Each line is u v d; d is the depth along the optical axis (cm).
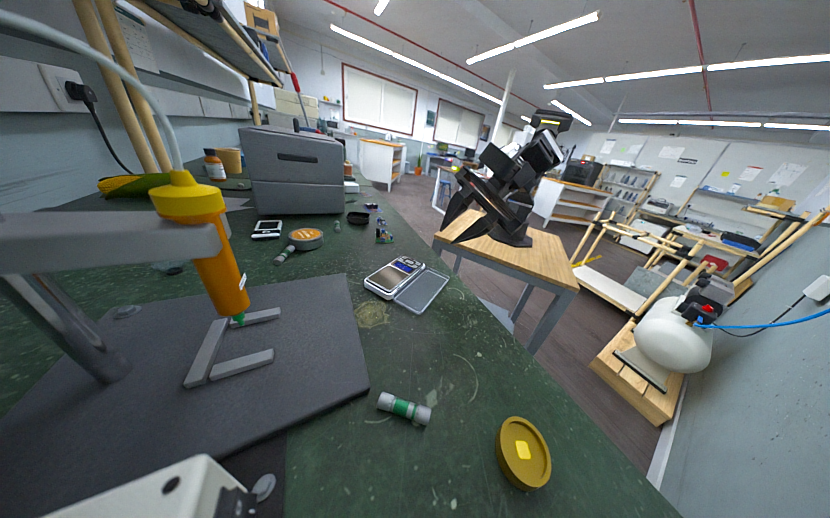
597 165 405.1
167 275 27.0
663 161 353.7
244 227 41.9
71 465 11.2
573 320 148.6
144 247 11.9
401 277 34.6
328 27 387.0
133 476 11.5
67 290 22.0
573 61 328.6
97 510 7.1
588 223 389.3
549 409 21.1
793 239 113.8
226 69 130.1
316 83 456.7
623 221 411.9
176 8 57.5
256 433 14.5
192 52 91.8
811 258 89.7
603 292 164.1
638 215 390.6
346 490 13.7
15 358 15.7
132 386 15.3
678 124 488.3
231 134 131.2
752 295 118.2
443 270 41.8
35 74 33.6
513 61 374.2
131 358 16.9
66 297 12.3
